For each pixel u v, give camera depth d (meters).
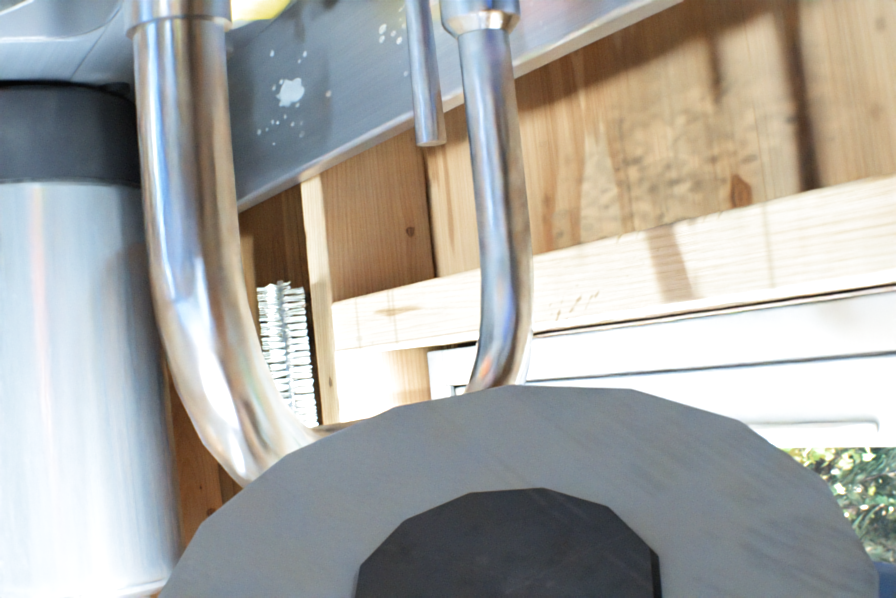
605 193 0.775
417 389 0.967
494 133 0.550
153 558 1.037
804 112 0.613
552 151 0.825
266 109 0.968
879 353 0.634
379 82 0.784
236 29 0.951
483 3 0.546
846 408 0.586
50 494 0.976
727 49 0.662
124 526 1.013
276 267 1.298
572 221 0.810
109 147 1.050
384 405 0.954
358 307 0.895
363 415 0.945
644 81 0.731
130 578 1.006
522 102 0.853
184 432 1.515
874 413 0.569
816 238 0.491
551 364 0.811
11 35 0.891
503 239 0.548
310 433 0.331
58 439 0.983
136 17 0.296
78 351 1.001
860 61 0.575
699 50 0.683
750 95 0.649
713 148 0.680
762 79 0.639
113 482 1.011
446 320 0.778
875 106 0.569
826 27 0.593
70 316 1.000
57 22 0.904
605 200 0.775
